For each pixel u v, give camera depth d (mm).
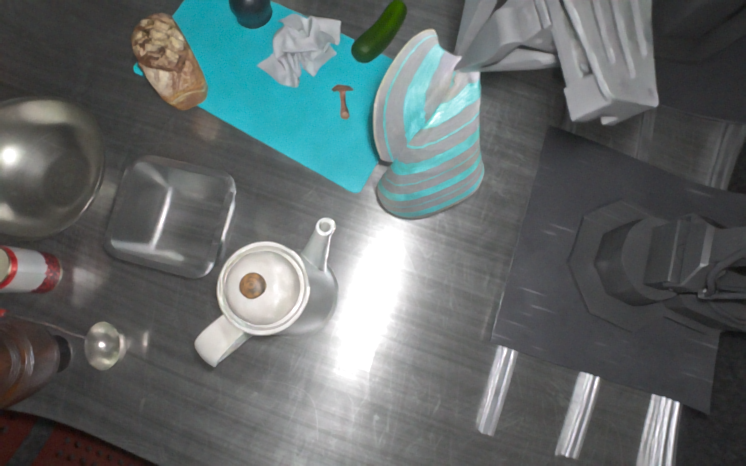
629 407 642
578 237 650
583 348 632
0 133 662
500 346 659
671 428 621
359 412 644
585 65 175
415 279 675
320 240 493
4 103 643
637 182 673
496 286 673
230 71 727
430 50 285
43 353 556
